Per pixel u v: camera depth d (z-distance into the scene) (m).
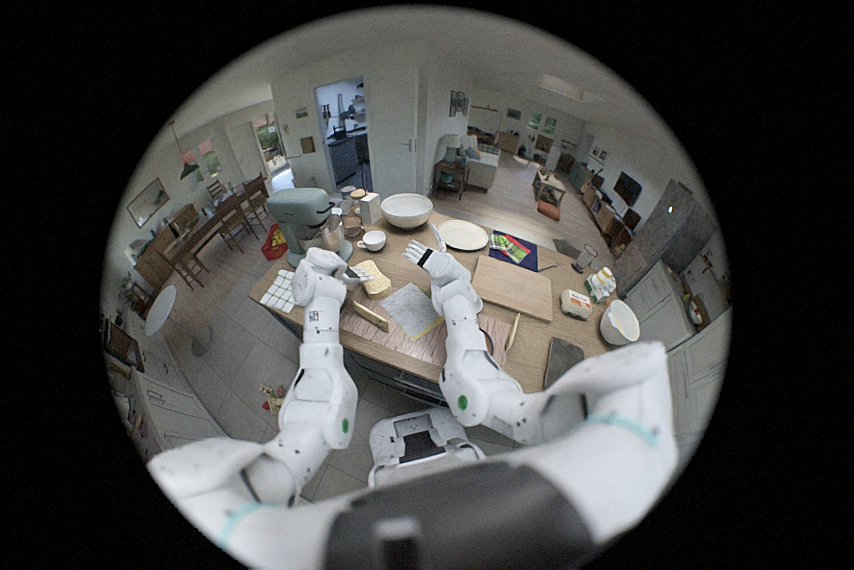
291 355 1.538
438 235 0.667
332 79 1.325
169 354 1.205
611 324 0.572
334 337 0.388
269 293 0.767
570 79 0.842
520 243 0.979
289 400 0.317
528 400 0.253
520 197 3.252
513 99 4.012
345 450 1.162
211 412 1.134
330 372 0.348
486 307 0.754
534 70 1.057
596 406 0.123
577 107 2.095
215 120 1.568
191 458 0.069
